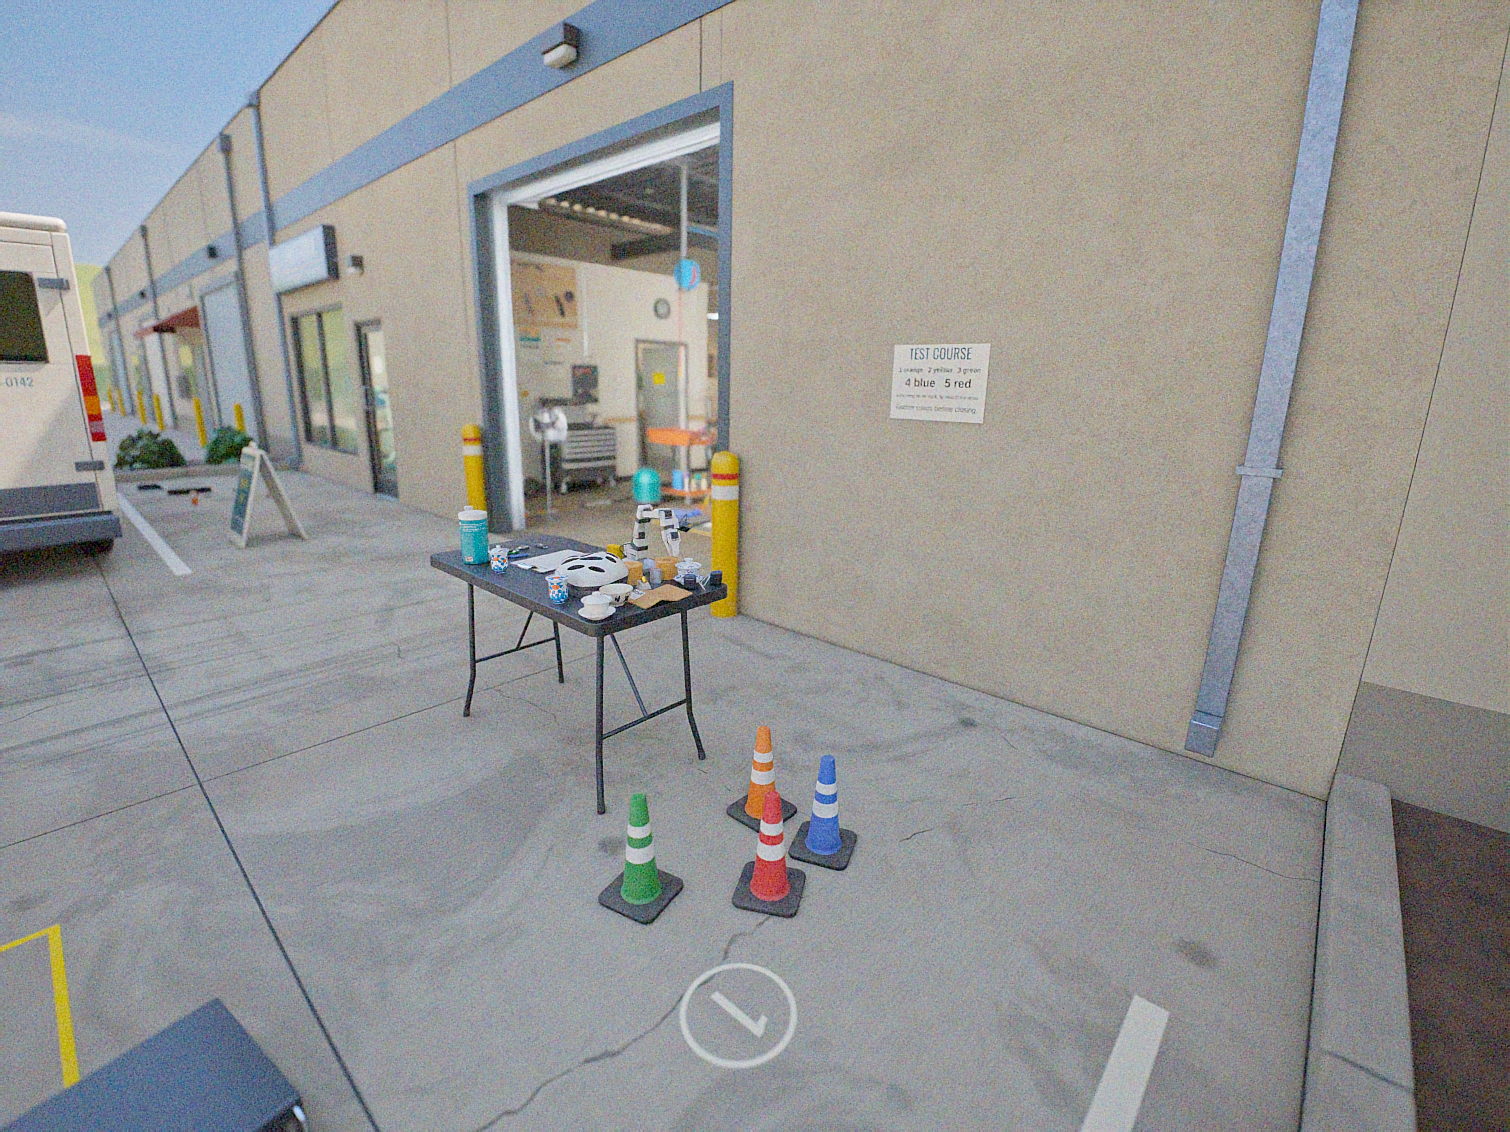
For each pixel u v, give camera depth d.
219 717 2.879
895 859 2.127
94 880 1.907
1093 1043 1.515
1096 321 2.711
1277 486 2.404
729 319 4.015
